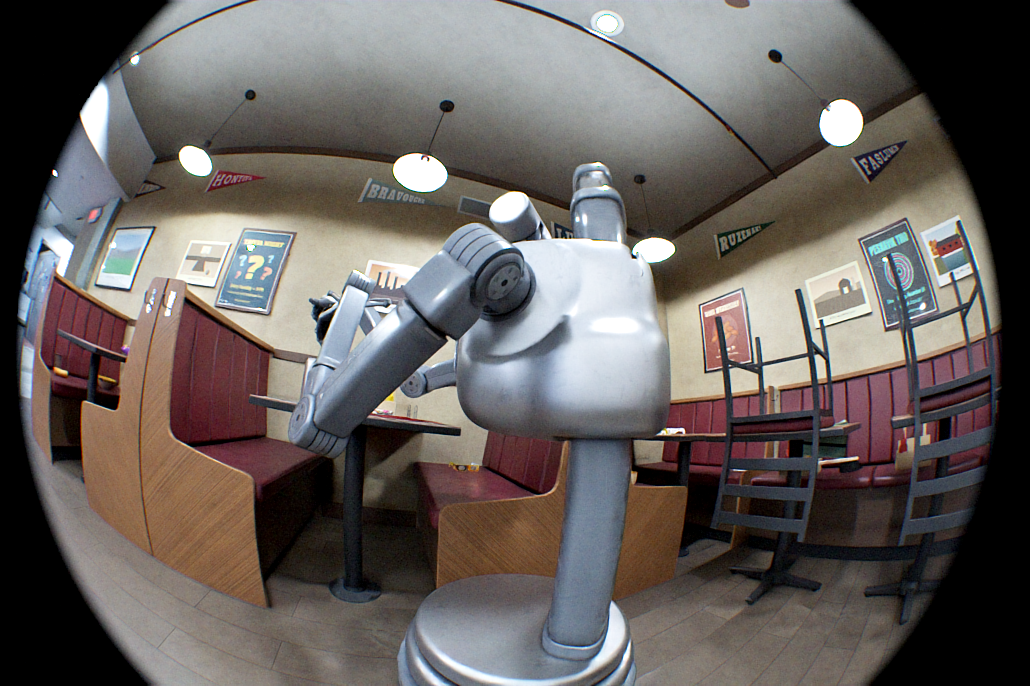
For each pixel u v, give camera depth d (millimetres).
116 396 758
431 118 1830
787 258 1648
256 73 992
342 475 1677
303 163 1916
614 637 440
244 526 592
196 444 815
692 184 2174
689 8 663
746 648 419
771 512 1145
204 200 1511
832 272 1255
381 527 1642
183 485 523
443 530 824
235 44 623
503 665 362
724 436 991
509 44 1206
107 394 660
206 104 1001
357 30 963
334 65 1198
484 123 1891
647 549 1063
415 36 1105
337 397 485
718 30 730
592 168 655
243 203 1673
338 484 1654
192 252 1435
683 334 2716
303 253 1832
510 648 420
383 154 2166
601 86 1453
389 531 1604
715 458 1996
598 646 390
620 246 550
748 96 1115
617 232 591
